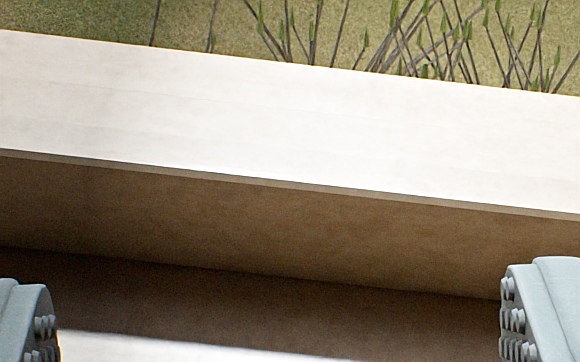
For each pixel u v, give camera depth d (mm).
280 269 555
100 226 541
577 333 167
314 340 543
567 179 532
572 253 537
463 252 540
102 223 540
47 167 518
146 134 525
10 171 521
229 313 547
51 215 538
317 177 521
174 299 548
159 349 534
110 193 527
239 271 557
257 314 548
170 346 535
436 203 521
